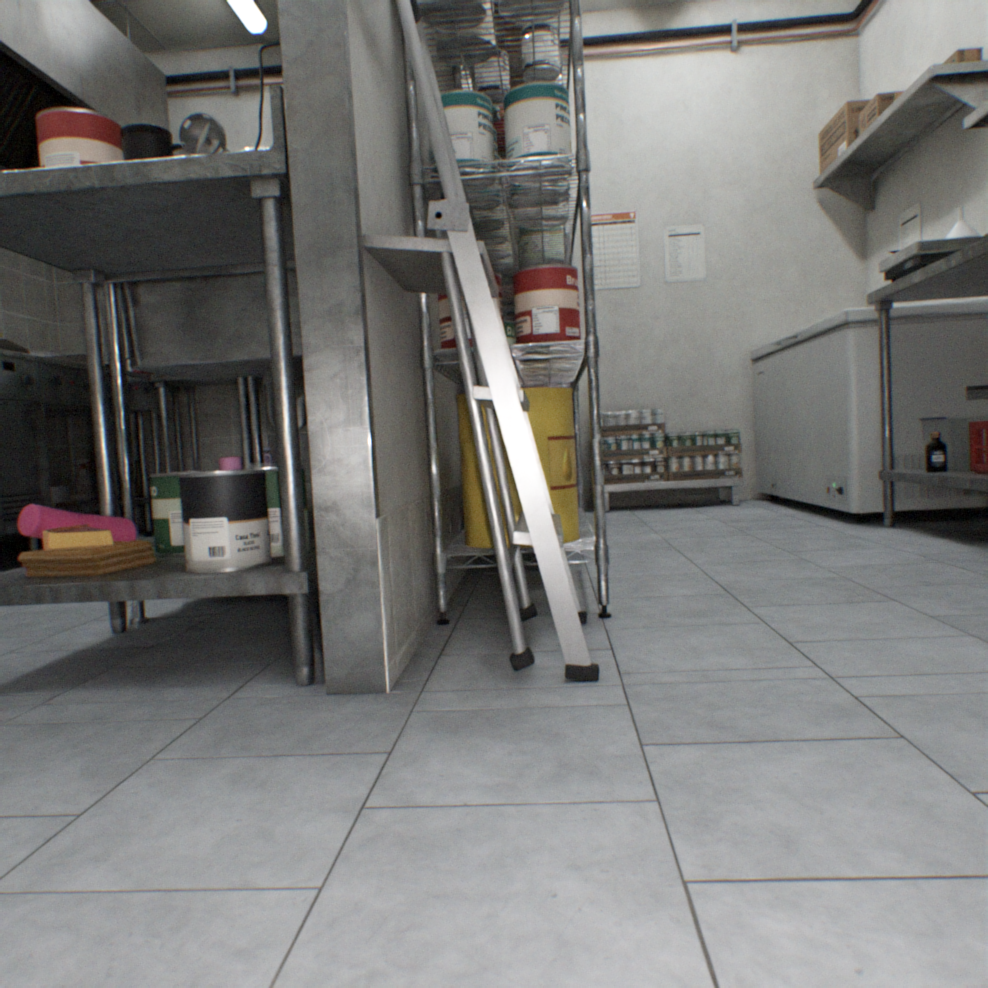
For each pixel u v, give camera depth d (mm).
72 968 638
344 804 910
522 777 956
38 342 4721
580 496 2933
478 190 1947
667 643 1537
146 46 4694
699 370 4677
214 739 1146
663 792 895
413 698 1285
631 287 4673
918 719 1070
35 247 1652
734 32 4484
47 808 944
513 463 1306
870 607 1744
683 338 4671
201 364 2009
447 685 1345
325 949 645
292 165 1277
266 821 878
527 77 2199
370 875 754
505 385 1299
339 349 1291
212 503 1421
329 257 1282
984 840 754
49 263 1787
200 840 843
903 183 4049
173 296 1970
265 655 1621
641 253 4656
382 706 1253
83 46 3625
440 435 2158
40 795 983
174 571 1471
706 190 4609
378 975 609
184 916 703
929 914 646
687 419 4699
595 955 618
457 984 593
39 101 4384
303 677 1382
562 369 2430
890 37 4110
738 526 3388
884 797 853
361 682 1324
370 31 1482
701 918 658
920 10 3783
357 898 716
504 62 2278
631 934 641
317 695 1334
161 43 4662
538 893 707
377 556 1309
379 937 656
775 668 1337
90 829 883
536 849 784
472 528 1904
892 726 1052
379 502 1348
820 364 3464
